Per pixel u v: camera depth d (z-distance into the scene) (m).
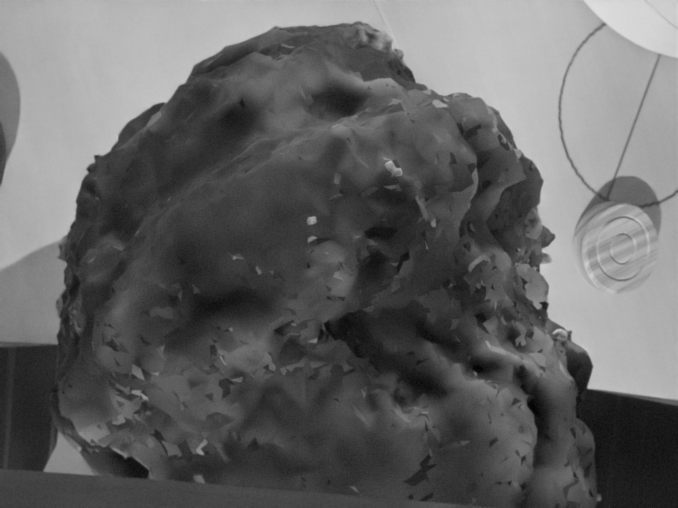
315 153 0.113
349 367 0.114
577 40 0.469
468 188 0.115
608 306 0.481
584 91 0.472
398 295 0.114
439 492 0.112
